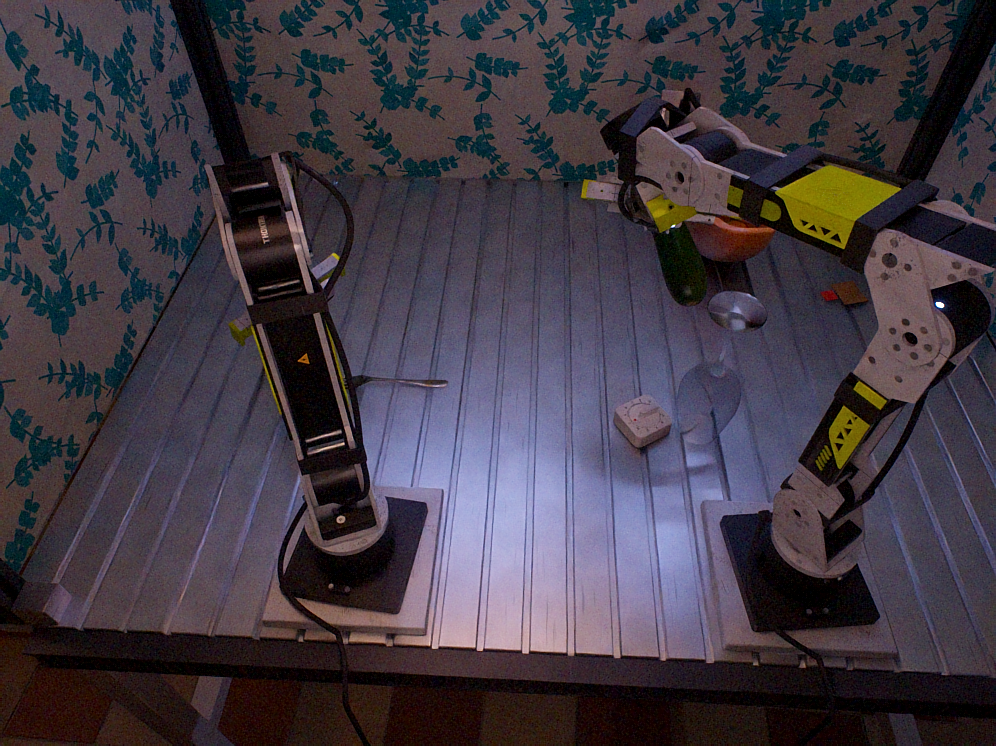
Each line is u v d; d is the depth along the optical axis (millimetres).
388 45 1230
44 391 892
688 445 982
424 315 1158
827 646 777
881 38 1178
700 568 862
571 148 1359
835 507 688
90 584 849
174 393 1049
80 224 950
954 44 1179
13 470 843
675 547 878
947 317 512
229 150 1367
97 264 990
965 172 1202
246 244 598
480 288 1202
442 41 1220
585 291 1196
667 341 1124
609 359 1091
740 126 1307
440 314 1173
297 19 1205
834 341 1115
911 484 938
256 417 1018
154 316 1145
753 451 989
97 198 985
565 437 992
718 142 645
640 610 824
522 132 1339
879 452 972
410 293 1195
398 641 801
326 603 812
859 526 756
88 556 873
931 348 522
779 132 1312
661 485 938
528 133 1340
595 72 1246
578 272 1229
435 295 1191
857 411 603
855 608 790
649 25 1182
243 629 811
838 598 798
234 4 1192
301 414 742
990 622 813
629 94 1273
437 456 971
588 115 1307
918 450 974
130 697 1038
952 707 777
